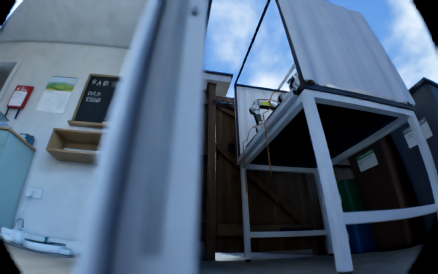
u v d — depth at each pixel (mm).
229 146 2193
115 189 168
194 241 171
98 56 2520
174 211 179
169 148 204
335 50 1178
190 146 211
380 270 636
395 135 1390
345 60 1139
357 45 1281
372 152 1589
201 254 1702
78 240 1580
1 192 1358
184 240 170
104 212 144
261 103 1856
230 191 2034
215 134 2248
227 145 2231
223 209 1938
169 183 190
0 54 2266
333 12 1434
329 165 810
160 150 202
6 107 1967
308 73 998
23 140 1625
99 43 2586
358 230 1617
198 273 910
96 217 139
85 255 126
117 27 2394
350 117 1209
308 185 2165
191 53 275
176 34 286
